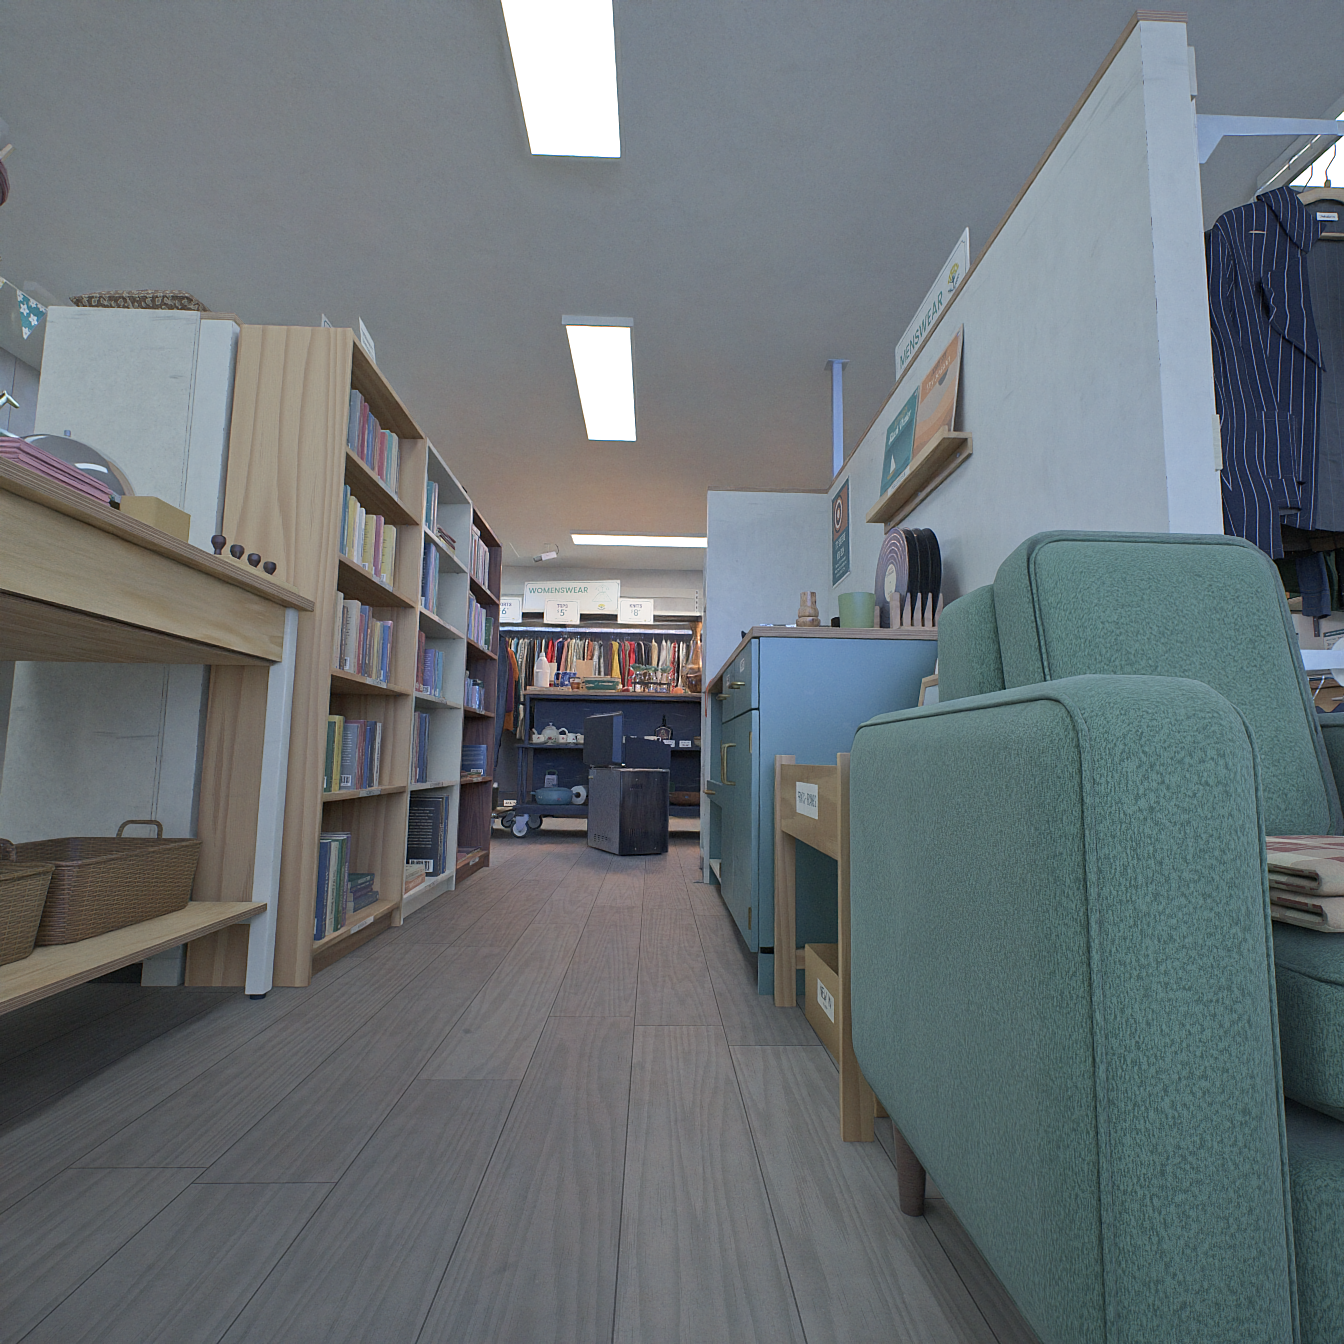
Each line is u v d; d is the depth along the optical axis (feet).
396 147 7.764
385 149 7.792
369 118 7.415
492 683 12.609
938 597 6.420
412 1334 2.345
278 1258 2.689
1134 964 1.504
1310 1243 1.519
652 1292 2.545
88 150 7.861
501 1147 3.476
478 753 12.273
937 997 2.233
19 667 6.020
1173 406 3.969
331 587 6.182
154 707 6.023
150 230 9.054
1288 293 4.419
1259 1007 1.503
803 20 6.371
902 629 6.121
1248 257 4.460
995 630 3.011
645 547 22.313
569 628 23.056
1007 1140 1.771
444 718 10.356
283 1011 5.267
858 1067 3.609
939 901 2.212
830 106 7.203
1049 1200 1.603
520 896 9.746
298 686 6.084
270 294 10.282
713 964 6.640
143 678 6.045
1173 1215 1.444
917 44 6.569
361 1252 2.728
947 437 6.362
